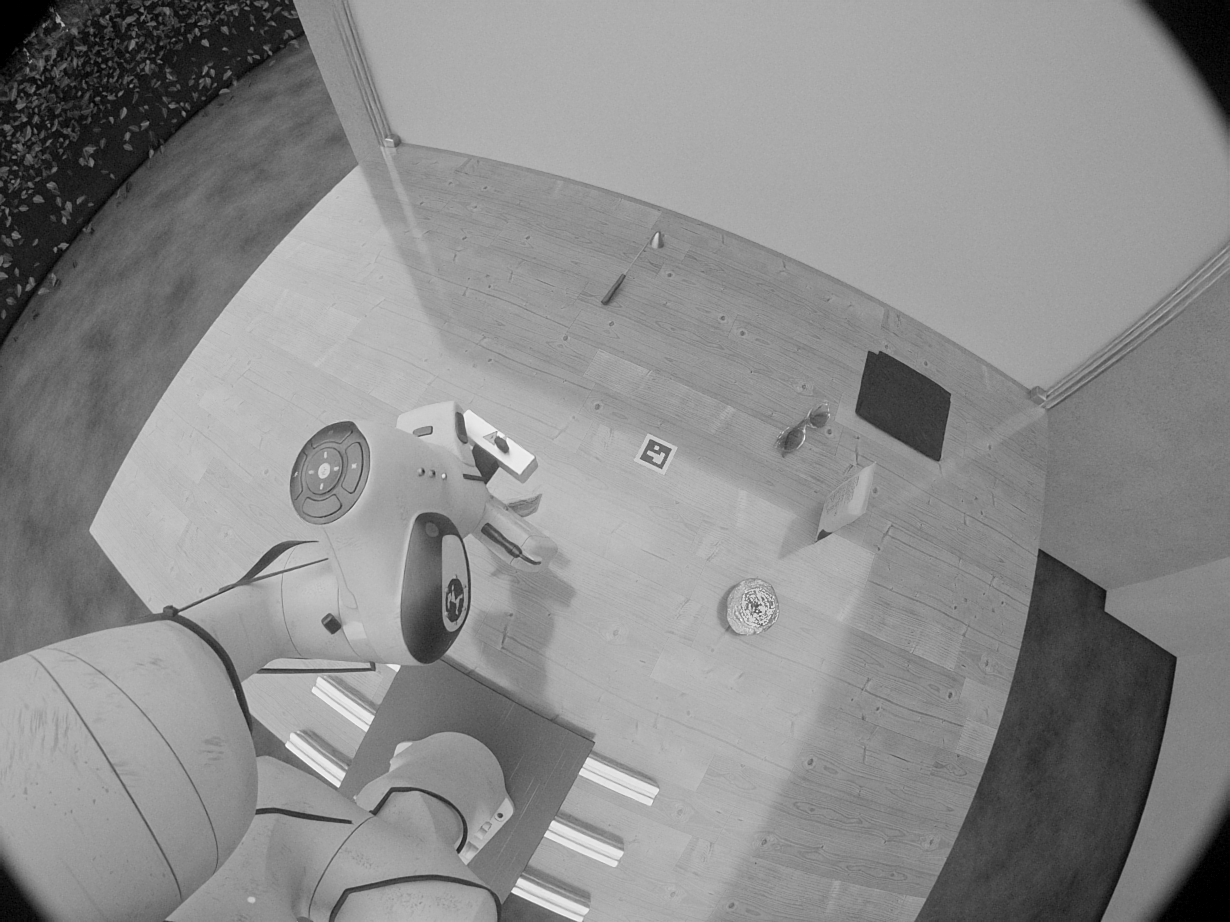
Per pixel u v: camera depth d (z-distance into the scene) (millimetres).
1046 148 457
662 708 668
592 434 815
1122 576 1358
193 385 862
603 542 754
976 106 480
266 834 233
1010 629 687
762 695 672
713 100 715
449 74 863
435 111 981
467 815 464
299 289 940
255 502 773
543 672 687
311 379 858
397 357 870
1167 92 247
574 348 872
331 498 281
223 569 729
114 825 74
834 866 567
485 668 688
